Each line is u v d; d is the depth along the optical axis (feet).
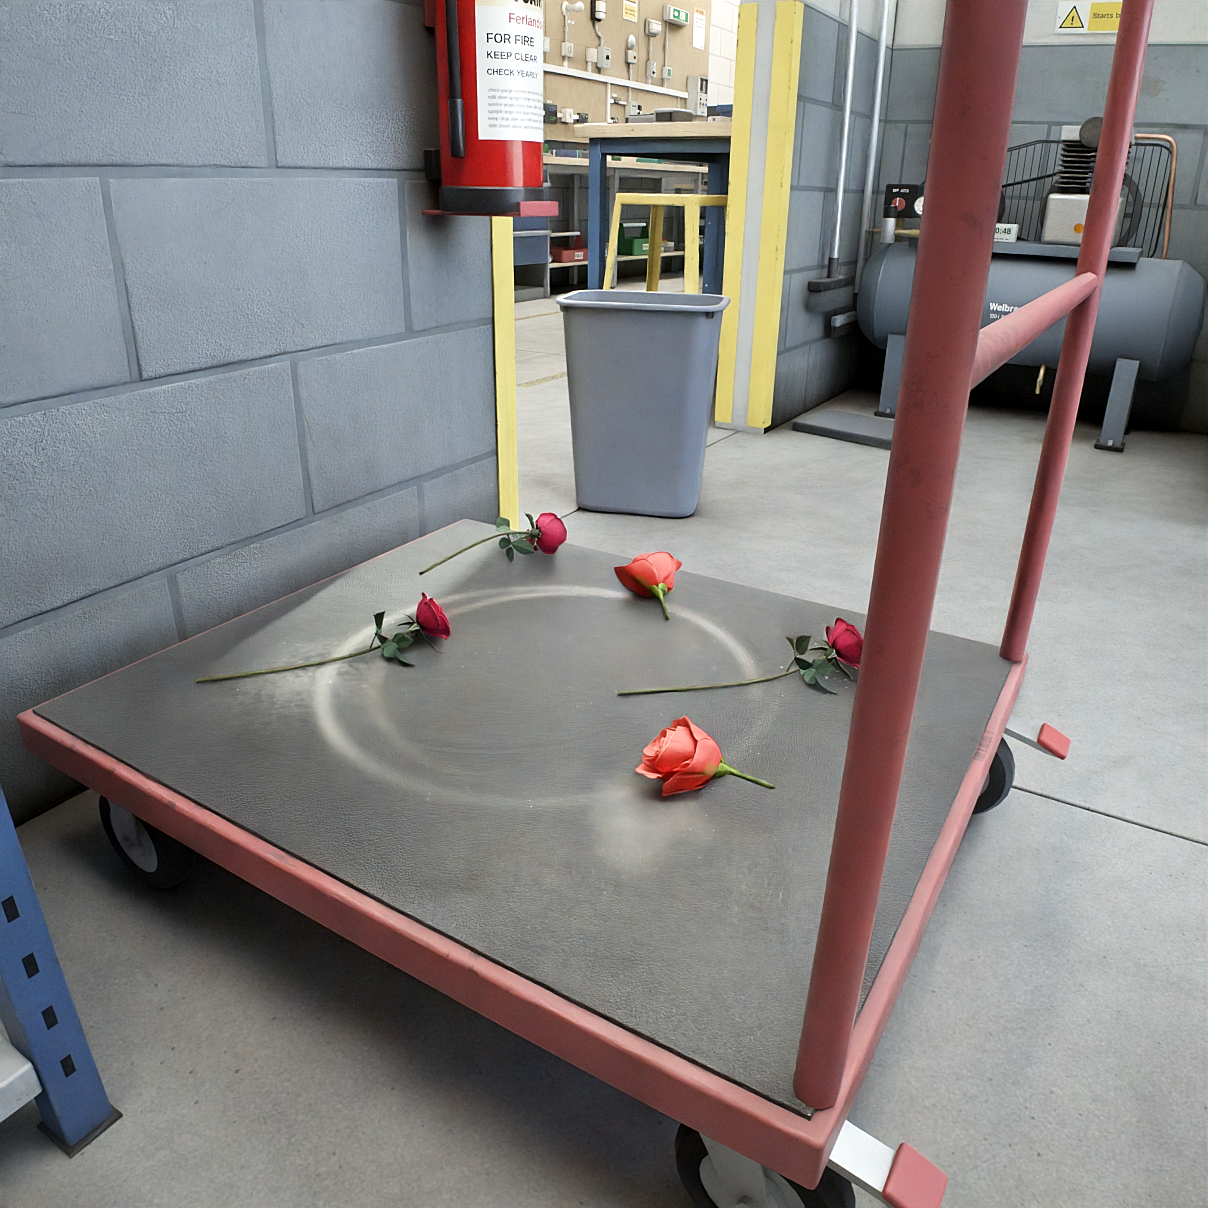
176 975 2.672
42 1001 1.990
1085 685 4.376
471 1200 2.080
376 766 2.562
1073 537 6.302
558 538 3.971
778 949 1.960
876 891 1.407
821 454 8.164
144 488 3.432
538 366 11.927
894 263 9.101
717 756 2.429
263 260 3.649
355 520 4.441
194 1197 2.057
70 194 2.937
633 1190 2.110
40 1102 2.121
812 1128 1.584
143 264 3.217
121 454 3.320
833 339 9.989
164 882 2.913
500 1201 2.079
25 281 2.883
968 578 5.588
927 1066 2.429
